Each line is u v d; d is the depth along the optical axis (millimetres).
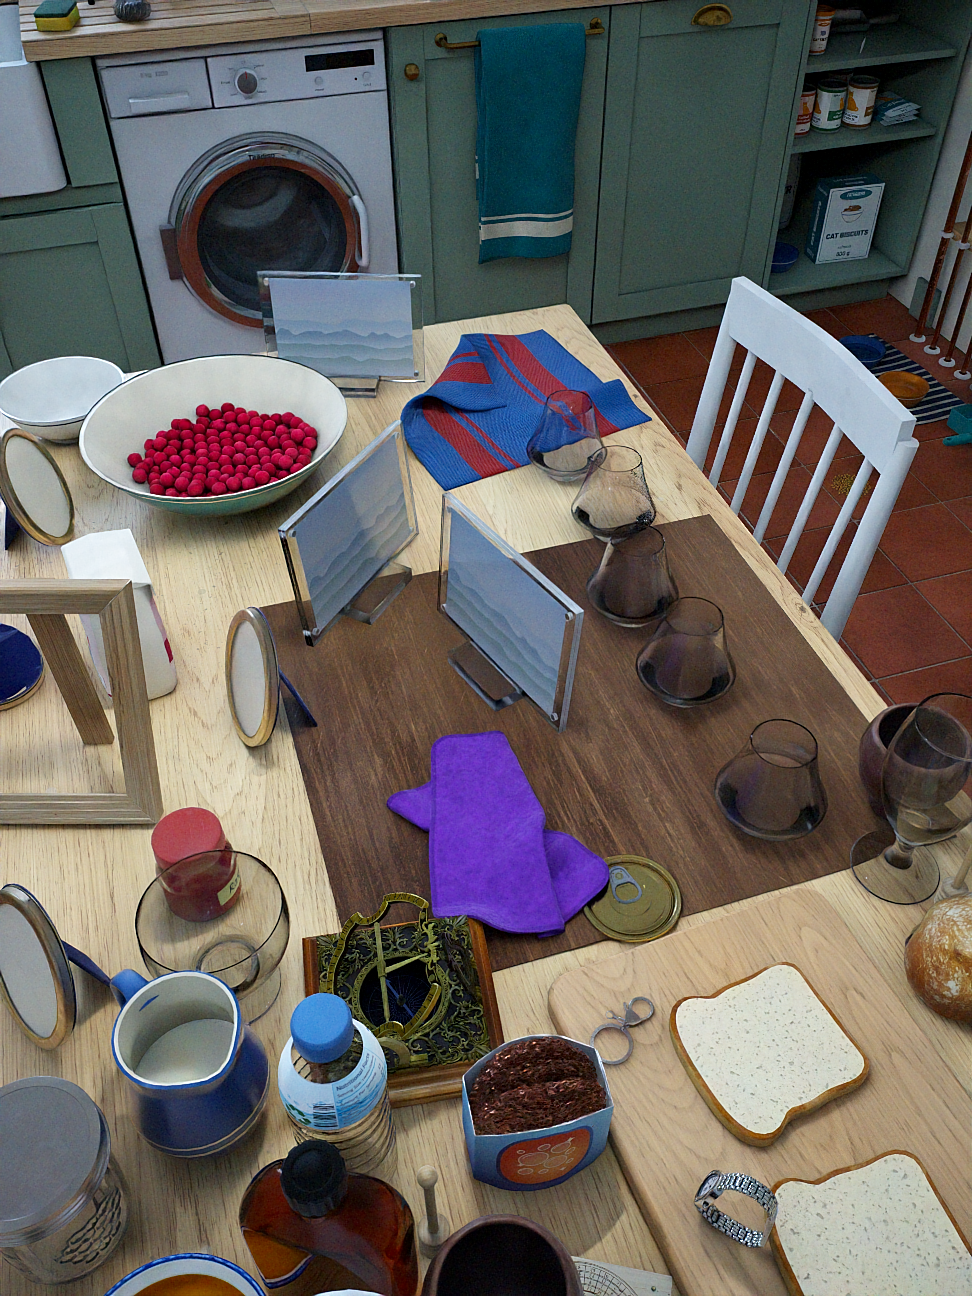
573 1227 728
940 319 3009
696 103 2673
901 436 1234
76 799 954
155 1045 771
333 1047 603
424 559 1223
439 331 1593
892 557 2433
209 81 2354
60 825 965
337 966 814
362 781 997
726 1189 723
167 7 2300
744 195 2875
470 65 2457
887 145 3126
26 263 2446
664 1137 747
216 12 2275
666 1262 707
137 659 903
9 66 2164
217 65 2324
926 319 3078
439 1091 781
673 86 2628
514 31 2367
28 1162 640
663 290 2980
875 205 3123
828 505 2570
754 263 3011
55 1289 703
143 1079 679
